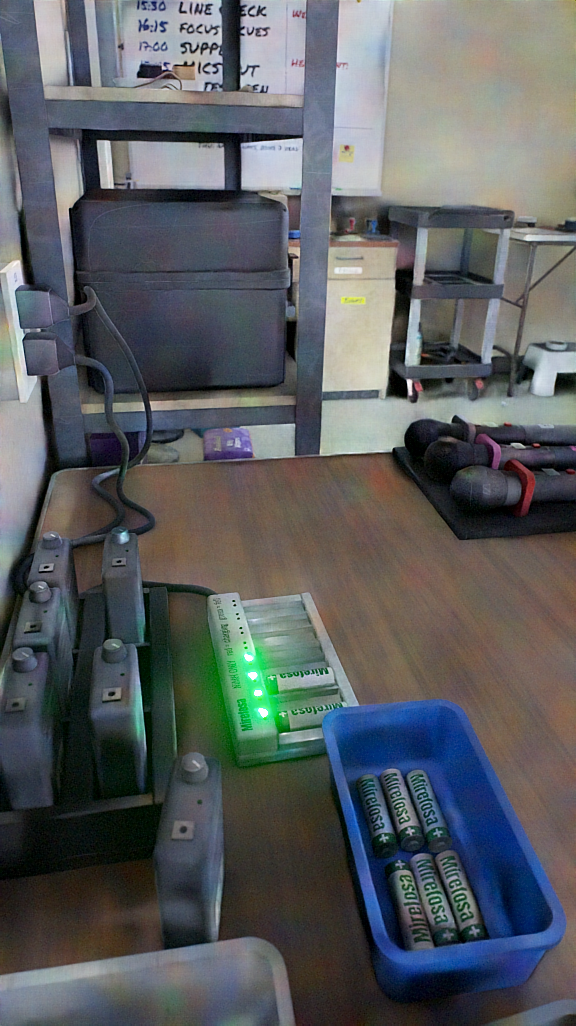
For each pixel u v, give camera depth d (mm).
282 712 460
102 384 889
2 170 701
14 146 775
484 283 3393
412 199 3427
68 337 824
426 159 3353
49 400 911
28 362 620
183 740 467
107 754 357
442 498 782
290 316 3204
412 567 671
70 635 477
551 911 314
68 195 1287
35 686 362
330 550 697
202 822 304
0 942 343
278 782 437
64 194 1225
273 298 885
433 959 294
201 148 3132
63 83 1318
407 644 565
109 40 2443
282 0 2933
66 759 392
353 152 3264
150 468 866
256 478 847
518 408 3404
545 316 3852
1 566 591
